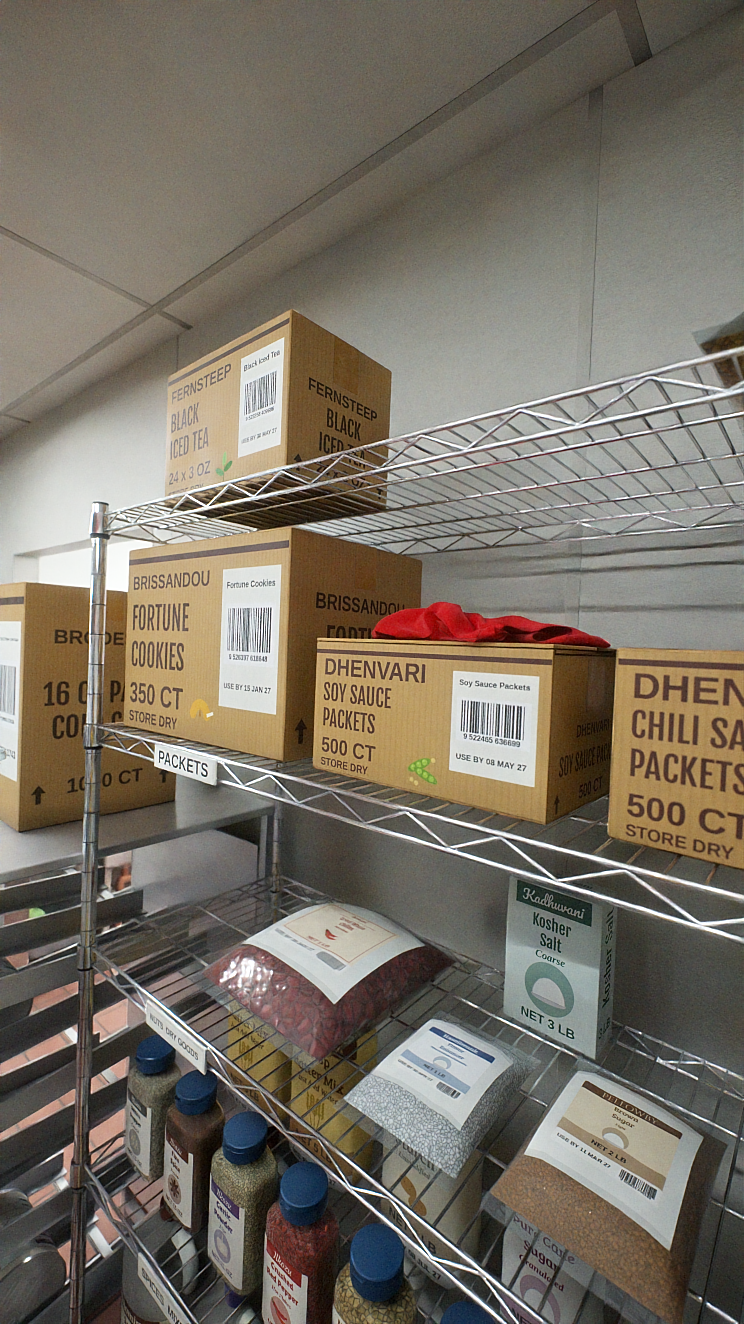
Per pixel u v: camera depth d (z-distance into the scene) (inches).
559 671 19.77
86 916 37.74
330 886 48.89
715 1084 29.22
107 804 47.12
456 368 41.31
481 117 37.22
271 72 34.83
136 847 41.81
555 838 36.14
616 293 34.14
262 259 51.87
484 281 39.91
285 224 47.32
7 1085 50.08
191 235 49.15
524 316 37.94
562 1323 27.49
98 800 38.00
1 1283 37.11
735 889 29.93
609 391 34.35
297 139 39.38
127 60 34.45
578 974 29.61
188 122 38.42
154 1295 31.59
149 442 69.30
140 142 40.12
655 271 32.76
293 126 38.40
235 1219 30.70
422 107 36.69
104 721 46.63
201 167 42.04
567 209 36.13
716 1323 30.28
